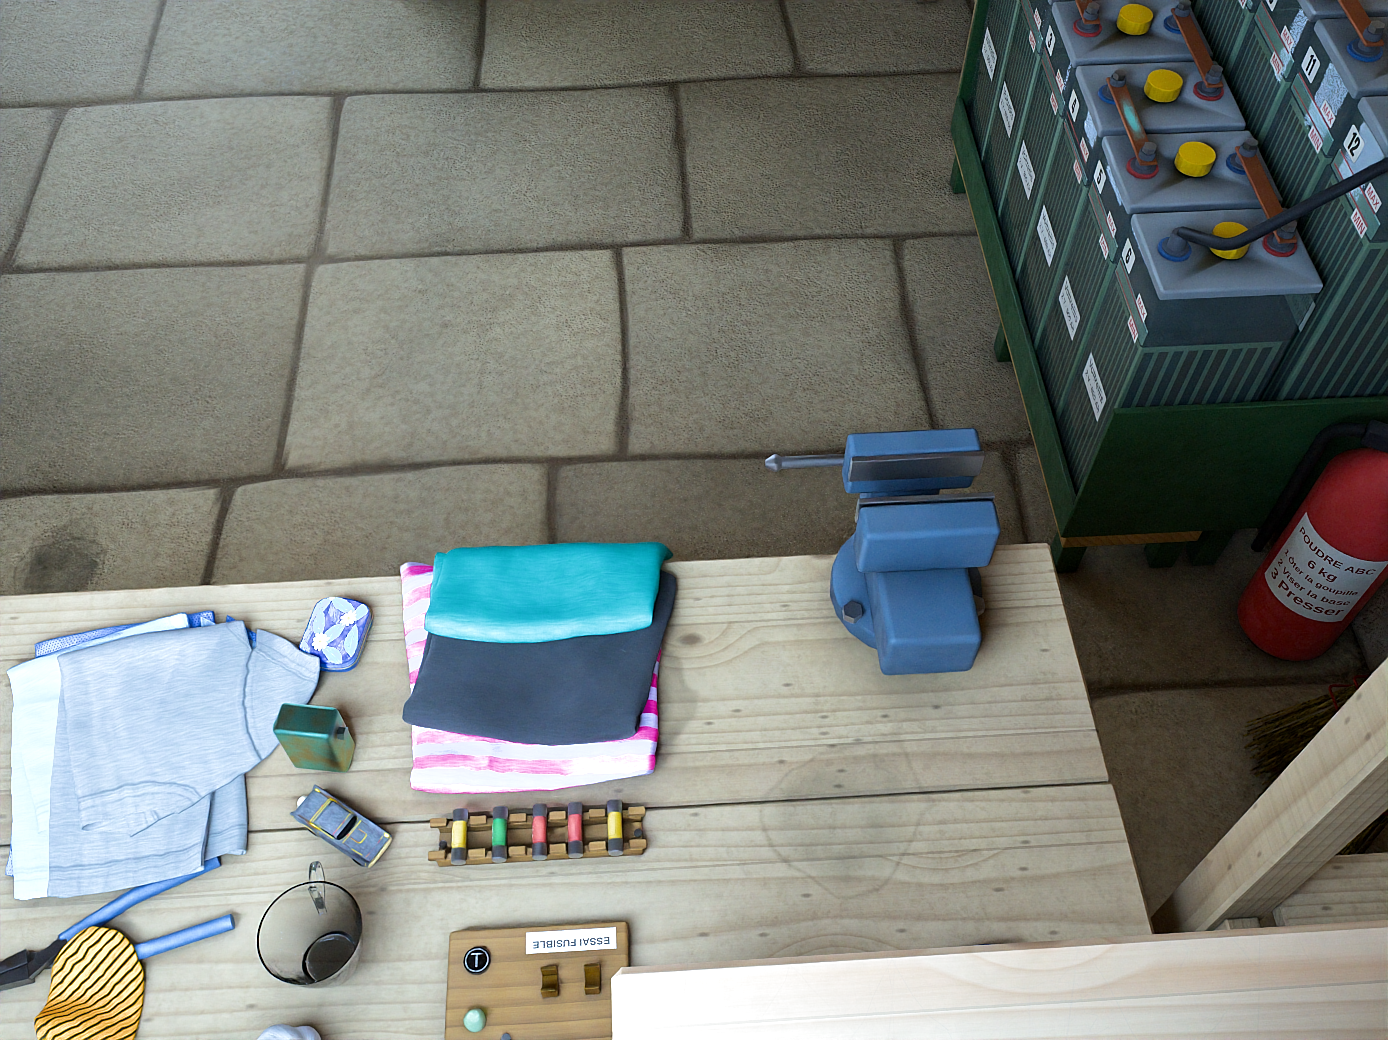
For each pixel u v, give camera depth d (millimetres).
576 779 928
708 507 2168
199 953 868
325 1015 845
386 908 886
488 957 848
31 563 2099
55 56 2873
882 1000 366
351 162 2669
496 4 2991
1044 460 2047
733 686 985
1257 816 806
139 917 882
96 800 905
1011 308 2187
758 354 2366
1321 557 1785
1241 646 2015
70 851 894
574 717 935
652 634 981
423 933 876
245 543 2124
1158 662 1998
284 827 922
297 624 1016
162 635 975
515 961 850
